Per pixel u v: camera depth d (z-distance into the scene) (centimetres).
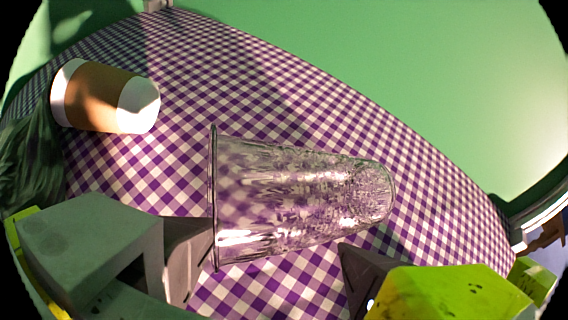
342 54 24.7
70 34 18.2
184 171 14.7
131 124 12.5
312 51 26.7
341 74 26.8
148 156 14.5
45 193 9.2
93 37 22.1
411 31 18.1
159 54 22.1
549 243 38.6
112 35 23.1
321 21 23.0
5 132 6.7
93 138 13.6
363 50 22.9
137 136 15.1
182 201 13.4
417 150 23.5
